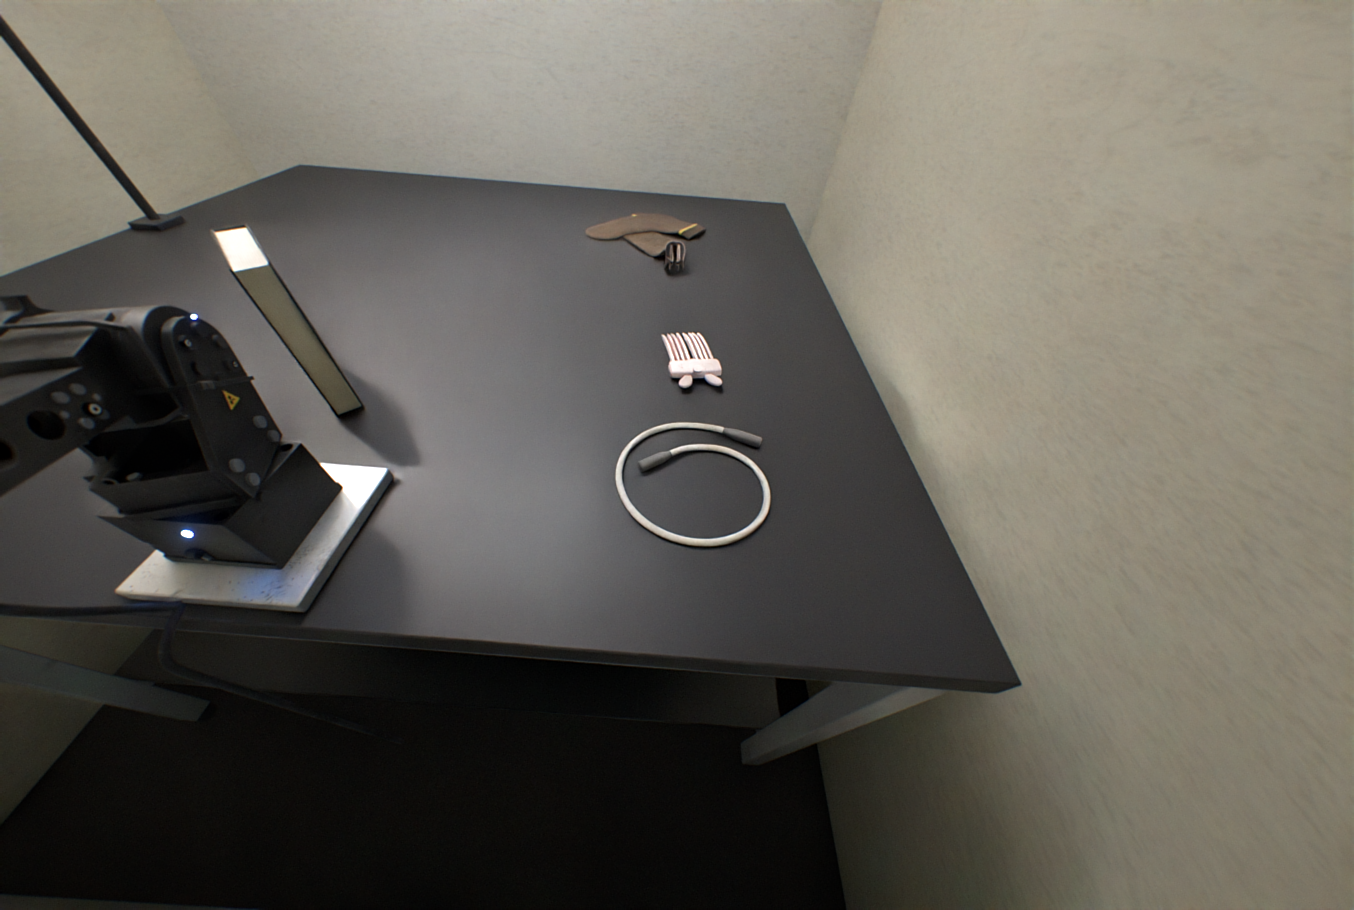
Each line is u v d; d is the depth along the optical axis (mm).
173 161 1043
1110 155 421
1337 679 262
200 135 1098
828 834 904
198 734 962
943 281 662
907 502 440
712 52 1010
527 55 1030
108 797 880
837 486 450
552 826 888
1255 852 291
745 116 1099
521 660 884
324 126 1158
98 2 890
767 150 1152
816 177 1194
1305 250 287
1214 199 338
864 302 921
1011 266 533
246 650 868
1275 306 300
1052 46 496
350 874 823
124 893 790
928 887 602
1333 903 257
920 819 628
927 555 397
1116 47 422
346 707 1014
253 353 554
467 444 463
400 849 851
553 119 1123
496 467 442
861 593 366
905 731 678
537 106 1103
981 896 511
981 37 616
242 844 844
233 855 832
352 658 869
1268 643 292
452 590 348
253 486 303
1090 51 449
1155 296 374
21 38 790
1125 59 413
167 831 850
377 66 1058
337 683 836
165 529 298
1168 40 377
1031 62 524
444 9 977
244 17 1003
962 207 631
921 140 749
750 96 1068
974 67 626
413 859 842
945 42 700
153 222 799
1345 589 261
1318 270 281
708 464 462
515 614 337
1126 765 370
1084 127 450
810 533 407
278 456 333
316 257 762
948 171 669
